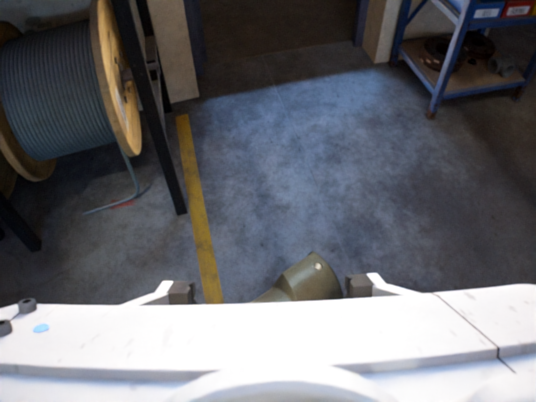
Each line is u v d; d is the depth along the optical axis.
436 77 1.662
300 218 1.390
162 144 1.129
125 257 1.304
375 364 0.083
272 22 2.175
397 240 1.332
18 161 1.058
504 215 1.385
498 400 0.052
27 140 1.077
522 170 1.515
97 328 0.101
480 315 0.100
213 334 0.098
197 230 1.364
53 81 1.022
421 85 1.833
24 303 0.109
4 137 0.992
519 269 1.252
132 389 0.079
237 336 0.097
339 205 1.421
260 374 0.057
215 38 2.084
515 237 1.327
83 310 0.112
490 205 1.412
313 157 1.559
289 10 2.258
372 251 1.309
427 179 1.489
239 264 1.288
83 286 1.239
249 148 1.591
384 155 1.563
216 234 1.356
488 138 1.623
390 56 1.894
